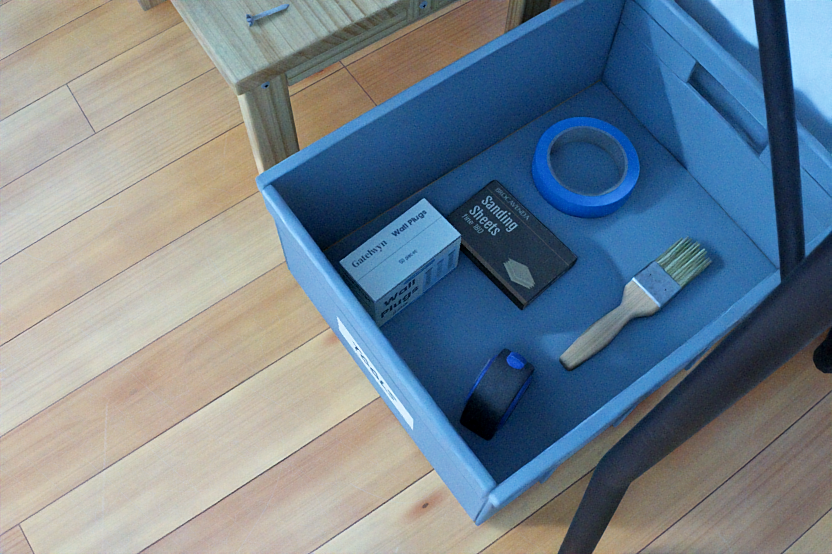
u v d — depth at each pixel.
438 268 0.778
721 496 0.741
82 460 0.743
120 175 0.862
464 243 0.813
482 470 0.579
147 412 0.763
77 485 0.734
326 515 0.730
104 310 0.802
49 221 0.839
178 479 0.739
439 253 0.749
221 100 0.901
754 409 0.774
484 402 0.705
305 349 0.791
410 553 0.718
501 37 0.729
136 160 0.870
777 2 0.396
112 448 0.749
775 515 0.735
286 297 0.811
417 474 0.746
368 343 0.632
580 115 0.892
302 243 0.646
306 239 0.647
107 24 0.943
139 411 0.763
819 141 0.760
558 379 0.775
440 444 0.649
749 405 0.776
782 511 0.736
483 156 0.869
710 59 0.743
